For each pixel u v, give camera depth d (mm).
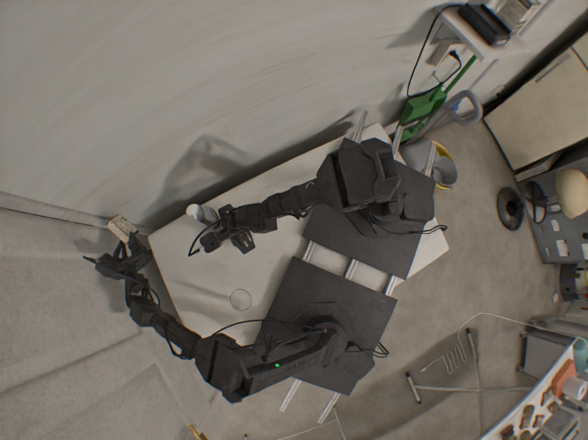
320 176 384
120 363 475
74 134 310
